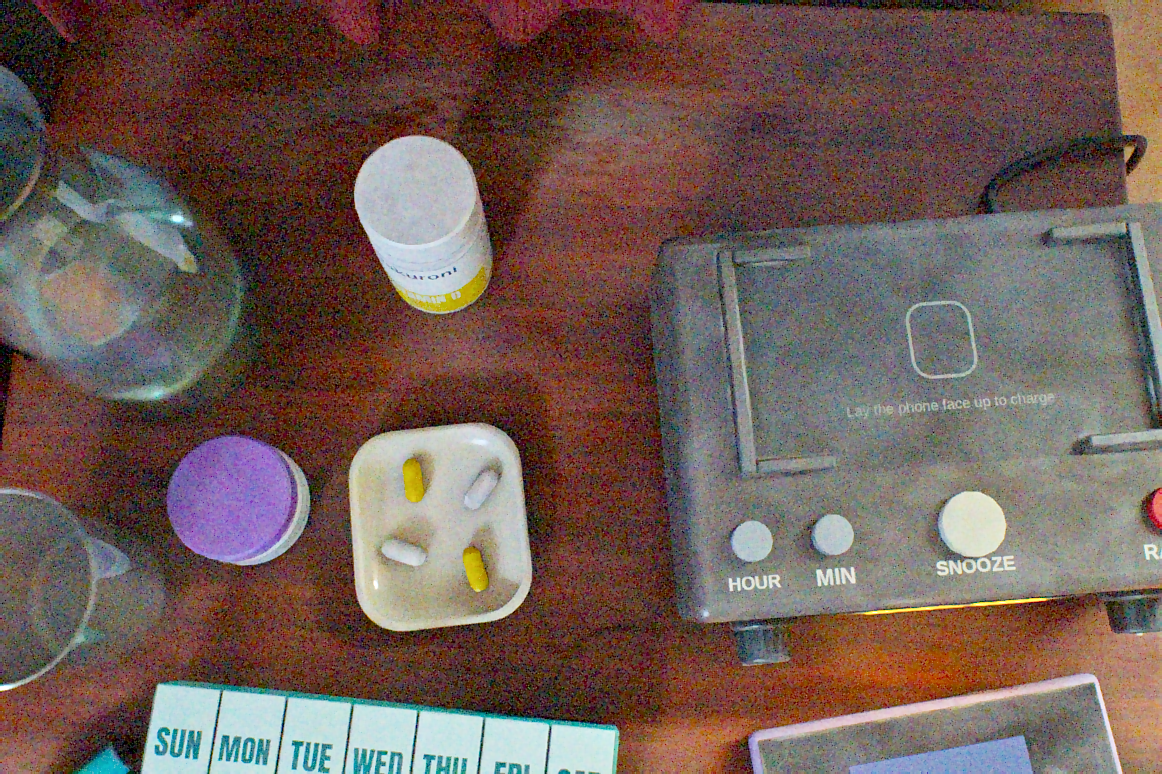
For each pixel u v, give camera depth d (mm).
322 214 487
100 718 439
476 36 507
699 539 384
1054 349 400
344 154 494
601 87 502
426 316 477
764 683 443
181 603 449
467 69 503
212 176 491
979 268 407
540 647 446
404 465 453
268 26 508
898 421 394
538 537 456
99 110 498
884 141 496
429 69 503
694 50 506
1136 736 439
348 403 468
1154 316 398
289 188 490
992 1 543
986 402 396
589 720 439
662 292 410
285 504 423
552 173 492
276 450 439
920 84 503
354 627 447
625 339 475
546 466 462
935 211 489
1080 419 394
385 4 422
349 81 502
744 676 443
